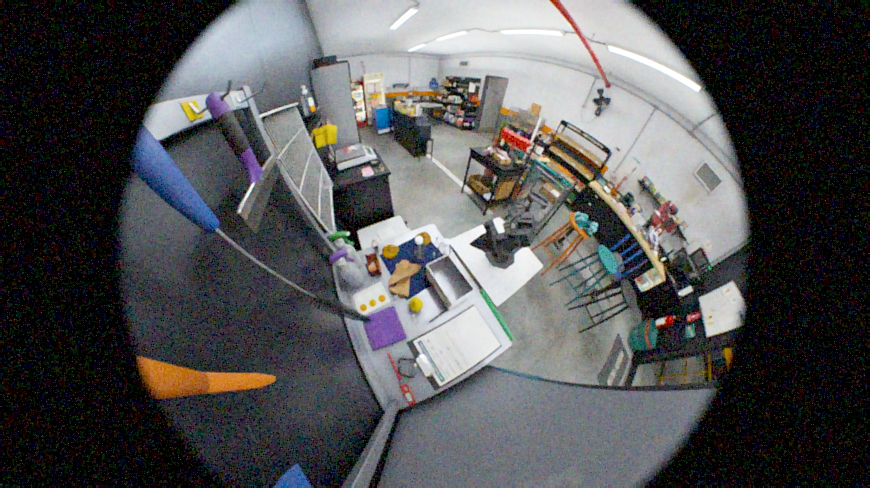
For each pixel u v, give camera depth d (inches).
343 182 39.30
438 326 23.40
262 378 2.66
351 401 9.76
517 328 51.83
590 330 49.05
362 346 19.62
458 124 171.32
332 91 34.46
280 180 10.93
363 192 43.49
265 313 6.29
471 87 122.86
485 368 22.02
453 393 18.09
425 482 3.33
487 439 6.19
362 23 29.53
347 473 2.83
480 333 22.96
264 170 5.93
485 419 8.89
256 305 5.73
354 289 25.62
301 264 13.98
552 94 70.05
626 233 57.54
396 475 4.17
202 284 2.28
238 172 5.38
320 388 7.46
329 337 13.44
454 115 173.53
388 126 144.62
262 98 6.21
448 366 19.99
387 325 22.57
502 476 2.51
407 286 26.10
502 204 89.87
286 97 11.92
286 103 12.34
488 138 166.59
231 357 2.50
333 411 6.82
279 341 6.42
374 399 13.85
